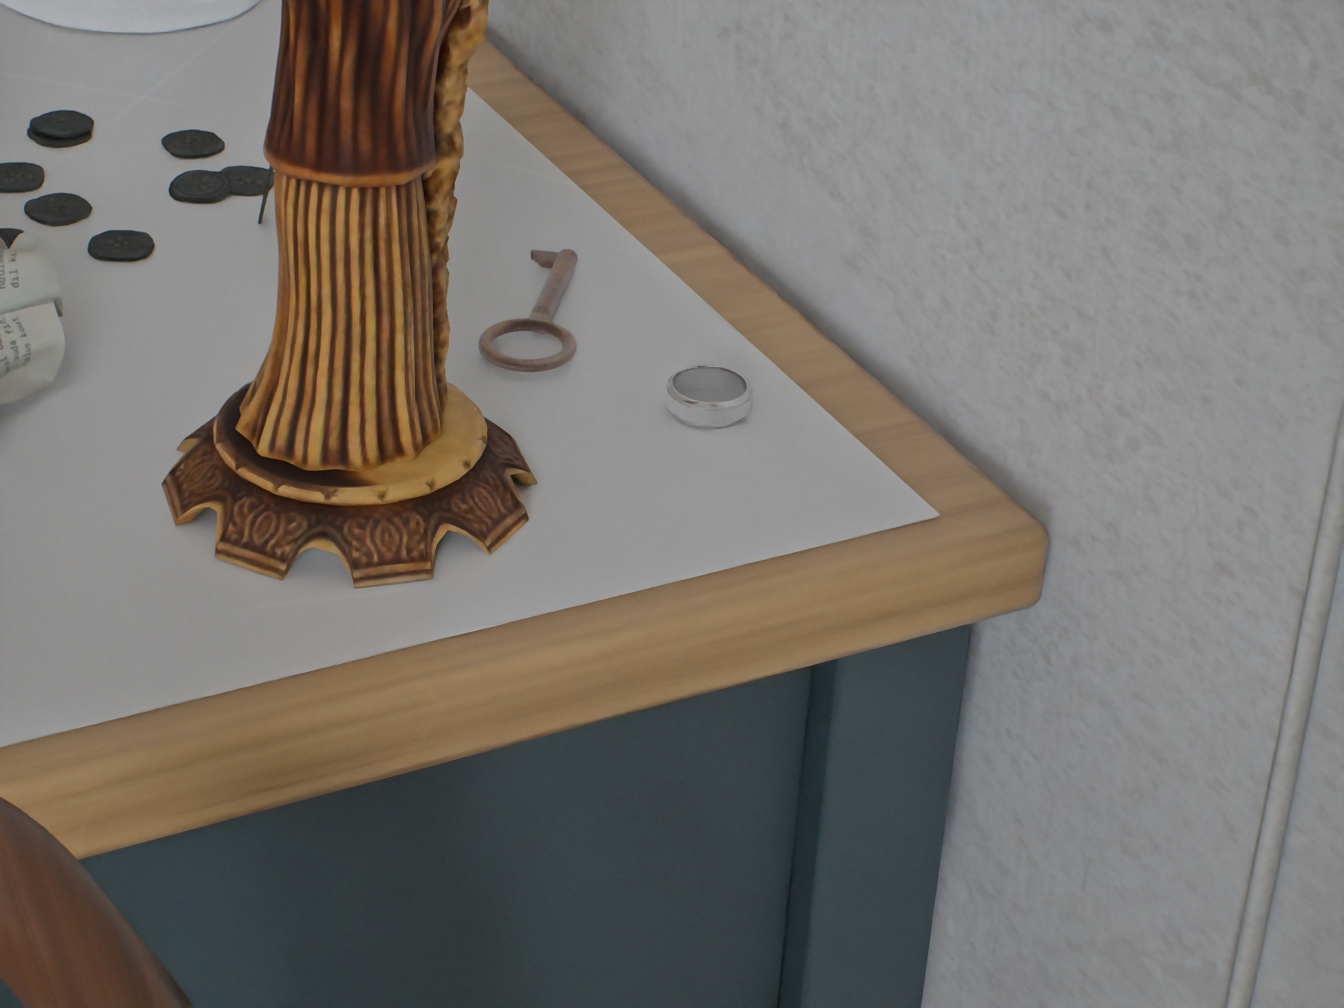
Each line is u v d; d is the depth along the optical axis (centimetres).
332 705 68.7
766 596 73.5
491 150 93.2
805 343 84.2
